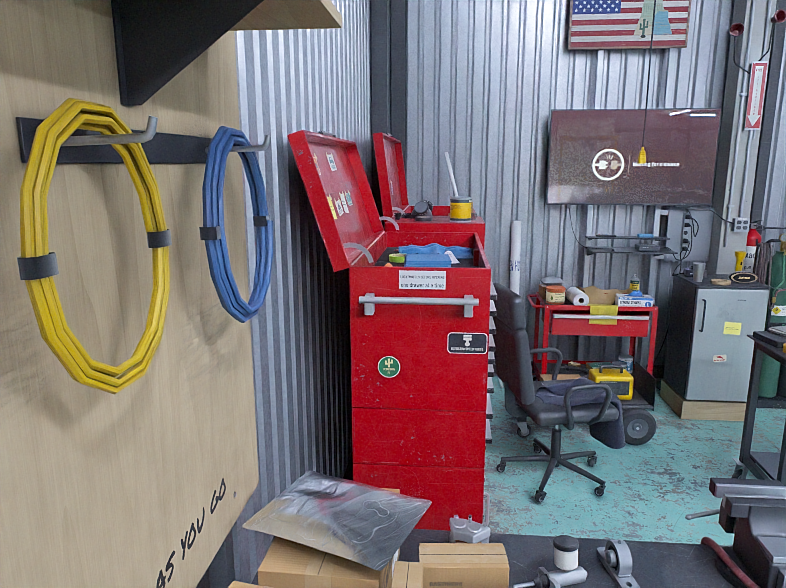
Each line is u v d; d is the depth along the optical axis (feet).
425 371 6.513
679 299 14.466
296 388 7.217
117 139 2.037
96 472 2.382
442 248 8.857
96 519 2.387
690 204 14.930
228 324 3.786
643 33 14.401
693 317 13.622
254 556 5.765
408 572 3.291
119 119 2.171
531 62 15.178
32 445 2.010
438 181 16.037
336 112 9.406
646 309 14.127
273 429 6.391
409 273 6.298
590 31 14.498
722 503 4.248
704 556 4.386
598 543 4.537
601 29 14.466
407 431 6.682
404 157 15.703
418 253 8.475
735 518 4.396
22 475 1.965
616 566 4.137
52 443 2.112
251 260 5.573
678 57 14.887
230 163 3.771
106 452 2.449
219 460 3.677
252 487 4.317
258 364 5.797
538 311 15.900
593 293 15.449
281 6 2.815
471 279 6.253
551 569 4.247
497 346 11.187
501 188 15.950
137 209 2.658
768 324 14.279
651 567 4.267
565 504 10.608
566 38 14.985
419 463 6.751
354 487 3.953
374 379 6.587
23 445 1.967
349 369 11.198
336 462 9.946
